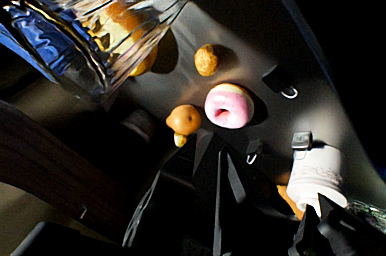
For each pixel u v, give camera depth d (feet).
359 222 0.603
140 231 0.258
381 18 2.790
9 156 1.454
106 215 1.800
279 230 0.332
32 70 2.148
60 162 1.654
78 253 0.214
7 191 1.838
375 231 0.576
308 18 1.683
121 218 1.875
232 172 0.462
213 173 1.482
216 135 1.591
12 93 1.999
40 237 0.210
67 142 2.206
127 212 1.920
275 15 0.787
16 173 1.458
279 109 1.148
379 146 2.343
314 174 1.102
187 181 0.347
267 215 0.341
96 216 1.746
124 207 1.911
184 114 1.344
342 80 1.890
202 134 1.705
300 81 0.962
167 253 0.256
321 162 1.132
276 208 2.207
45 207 1.934
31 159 1.526
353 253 0.487
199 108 1.451
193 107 1.415
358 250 0.481
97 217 1.750
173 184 0.297
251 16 0.833
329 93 0.937
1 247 1.766
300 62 0.891
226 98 1.087
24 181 1.475
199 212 1.337
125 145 2.593
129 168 2.509
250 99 1.114
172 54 1.179
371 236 0.577
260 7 0.789
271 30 0.842
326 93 0.945
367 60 3.146
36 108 2.077
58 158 1.650
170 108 1.613
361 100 2.234
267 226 0.326
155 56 1.173
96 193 1.785
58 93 2.234
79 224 2.097
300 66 0.905
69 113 2.295
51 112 2.156
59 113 2.217
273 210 0.388
